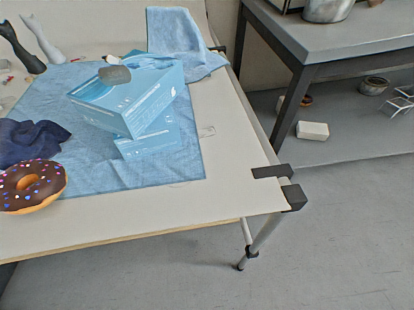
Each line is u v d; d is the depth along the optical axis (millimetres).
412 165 1175
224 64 590
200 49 540
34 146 348
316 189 1094
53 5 736
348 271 847
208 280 836
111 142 396
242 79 1261
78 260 908
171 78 350
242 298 795
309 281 826
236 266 866
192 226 655
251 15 821
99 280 854
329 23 548
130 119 290
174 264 879
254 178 330
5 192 286
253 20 806
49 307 809
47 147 375
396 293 804
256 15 709
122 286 836
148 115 326
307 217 995
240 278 837
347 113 1119
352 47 470
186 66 571
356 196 1061
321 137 977
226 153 369
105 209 305
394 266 859
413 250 897
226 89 508
